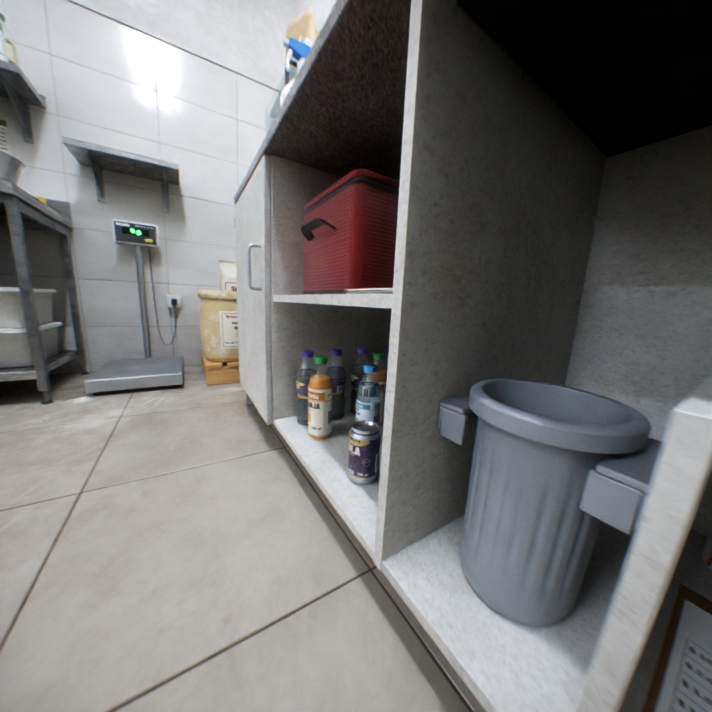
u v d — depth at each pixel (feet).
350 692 1.102
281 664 1.180
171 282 5.892
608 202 1.790
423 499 1.382
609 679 0.569
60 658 1.137
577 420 1.197
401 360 1.113
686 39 0.820
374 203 1.821
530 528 0.947
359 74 1.456
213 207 6.033
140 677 1.101
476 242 1.223
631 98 1.072
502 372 1.553
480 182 1.165
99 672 1.104
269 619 1.356
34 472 2.330
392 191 1.875
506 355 1.541
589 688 0.601
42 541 1.684
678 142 1.499
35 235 4.651
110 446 2.825
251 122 6.083
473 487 1.169
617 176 1.738
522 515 0.959
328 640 1.282
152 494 2.180
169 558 1.645
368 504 1.690
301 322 2.788
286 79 2.552
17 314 3.670
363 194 1.774
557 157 1.456
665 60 0.896
